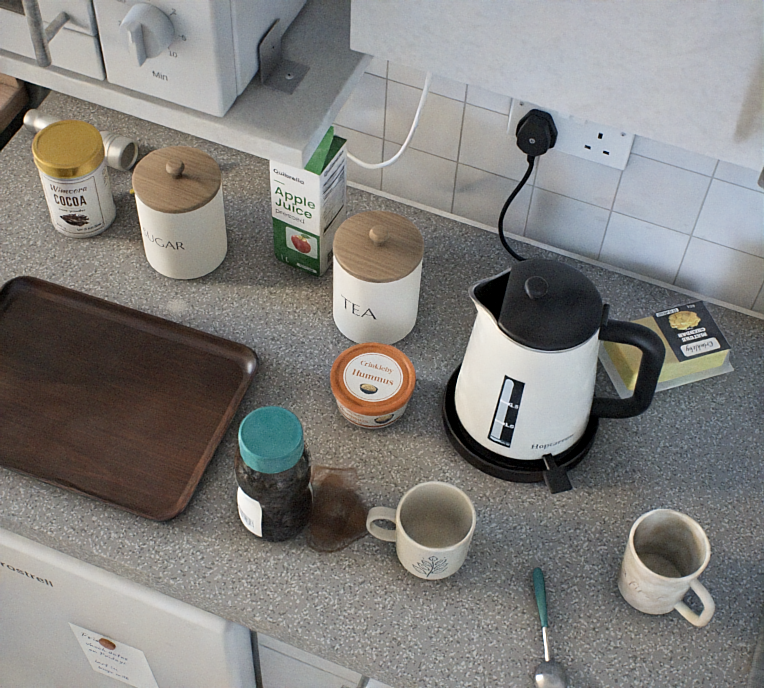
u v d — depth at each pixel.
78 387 1.435
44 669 1.739
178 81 1.020
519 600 1.302
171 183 1.455
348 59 1.109
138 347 1.472
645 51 0.913
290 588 1.301
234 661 1.415
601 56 0.932
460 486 1.381
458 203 1.596
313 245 1.504
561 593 1.308
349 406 1.384
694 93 0.925
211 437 1.401
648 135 0.972
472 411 1.356
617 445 1.420
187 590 1.296
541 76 0.969
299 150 1.039
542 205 1.539
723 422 1.444
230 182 1.643
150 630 1.429
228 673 1.441
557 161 1.473
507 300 1.260
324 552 1.327
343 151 1.440
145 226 1.486
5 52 1.098
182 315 1.509
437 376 1.469
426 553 1.245
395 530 1.312
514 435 1.337
